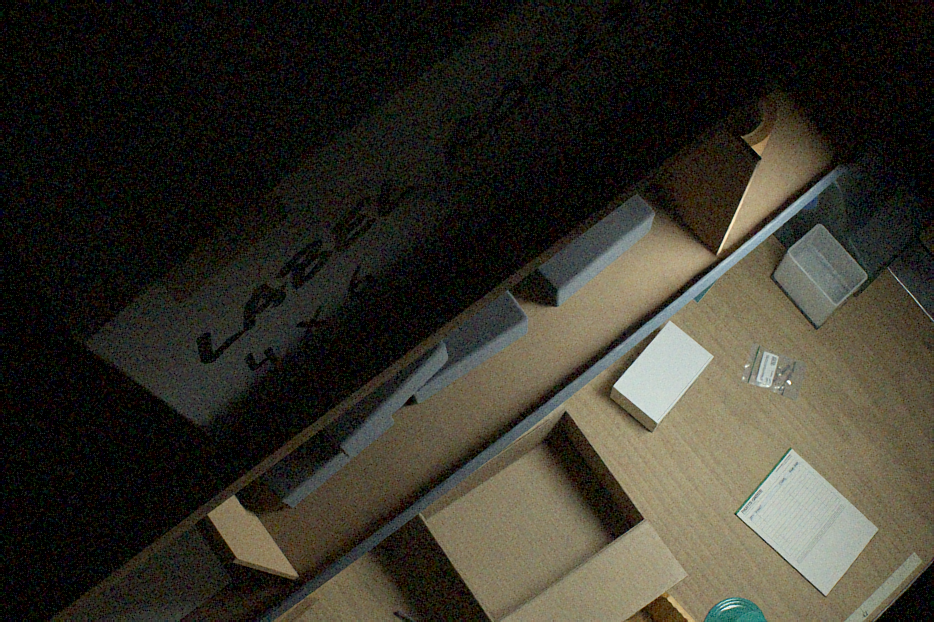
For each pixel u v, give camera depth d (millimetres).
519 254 443
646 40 409
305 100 303
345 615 1404
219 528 686
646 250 946
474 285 439
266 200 297
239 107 304
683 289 930
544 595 1270
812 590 1364
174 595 861
